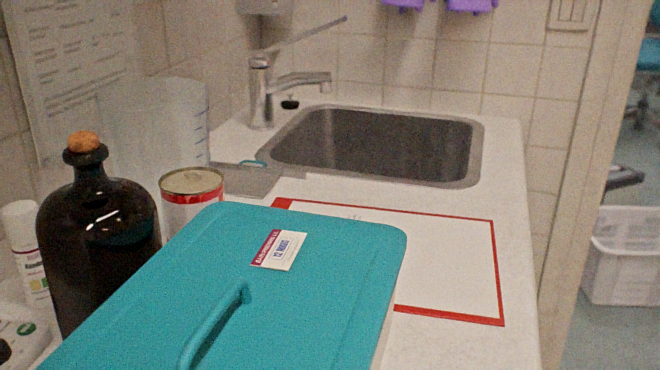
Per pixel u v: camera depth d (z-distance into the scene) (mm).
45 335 535
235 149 1011
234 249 494
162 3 875
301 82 1046
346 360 368
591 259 1970
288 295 434
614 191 2344
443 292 621
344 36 1216
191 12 962
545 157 1203
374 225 532
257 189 851
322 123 1245
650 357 1752
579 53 1097
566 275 1292
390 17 1171
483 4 1023
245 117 1175
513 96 1169
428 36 1165
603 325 1889
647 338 1832
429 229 747
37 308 593
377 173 1265
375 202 826
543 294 1330
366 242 507
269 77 1066
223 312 376
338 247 498
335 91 1277
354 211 792
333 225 532
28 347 515
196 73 1007
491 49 1141
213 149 1010
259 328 399
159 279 452
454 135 1181
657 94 3397
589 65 1090
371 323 402
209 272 461
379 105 1260
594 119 1130
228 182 872
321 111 1234
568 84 1127
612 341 1817
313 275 459
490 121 1167
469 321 580
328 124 1250
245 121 1152
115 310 413
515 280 649
